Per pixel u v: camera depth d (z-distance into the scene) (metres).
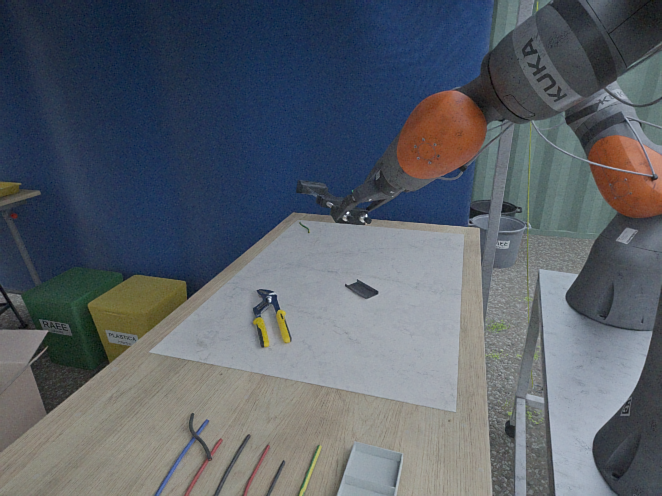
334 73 1.653
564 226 3.641
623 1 0.525
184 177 2.055
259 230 2.012
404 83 1.559
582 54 0.531
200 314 1.067
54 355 2.145
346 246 1.456
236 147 1.872
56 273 2.563
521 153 3.491
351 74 1.624
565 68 0.545
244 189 1.944
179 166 2.042
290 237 1.539
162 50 1.832
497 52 0.607
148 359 0.910
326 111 1.729
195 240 2.186
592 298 1.168
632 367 0.985
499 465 1.592
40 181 2.320
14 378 1.511
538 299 1.344
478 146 0.694
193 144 1.946
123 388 0.830
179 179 2.074
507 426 1.694
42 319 2.045
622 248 1.110
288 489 0.628
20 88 2.123
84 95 1.987
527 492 1.495
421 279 1.225
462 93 0.701
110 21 1.826
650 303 1.110
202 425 0.733
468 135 0.669
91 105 1.998
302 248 1.445
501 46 0.602
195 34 1.728
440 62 1.504
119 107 1.972
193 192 2.062
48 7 1.878
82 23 1.849
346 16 1.549
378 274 1.258
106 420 0.756
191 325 1.023
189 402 0.791
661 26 0.532
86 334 2.041
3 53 2.059
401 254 1.388
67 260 2.513
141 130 2.007
